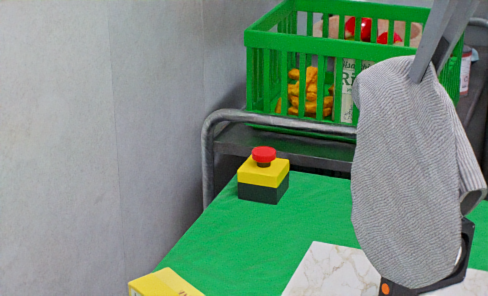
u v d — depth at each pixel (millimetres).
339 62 1774
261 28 1885
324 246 1360
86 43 1364
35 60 1242
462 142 617
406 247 632
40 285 1343
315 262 1319
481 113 2555
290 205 1485
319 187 1545
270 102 1873
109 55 1436
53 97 1299
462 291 1249
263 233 1401
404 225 629
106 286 1547
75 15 1322
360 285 1263
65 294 1417
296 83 2003
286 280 1280
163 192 1916
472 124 2577
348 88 1817
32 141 1265
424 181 614
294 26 2090
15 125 1220
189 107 1979
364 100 623
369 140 623
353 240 1381
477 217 1447
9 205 1235
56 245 1369
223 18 2088
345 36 2102
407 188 622
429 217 618
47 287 1362
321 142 1853
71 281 1429
